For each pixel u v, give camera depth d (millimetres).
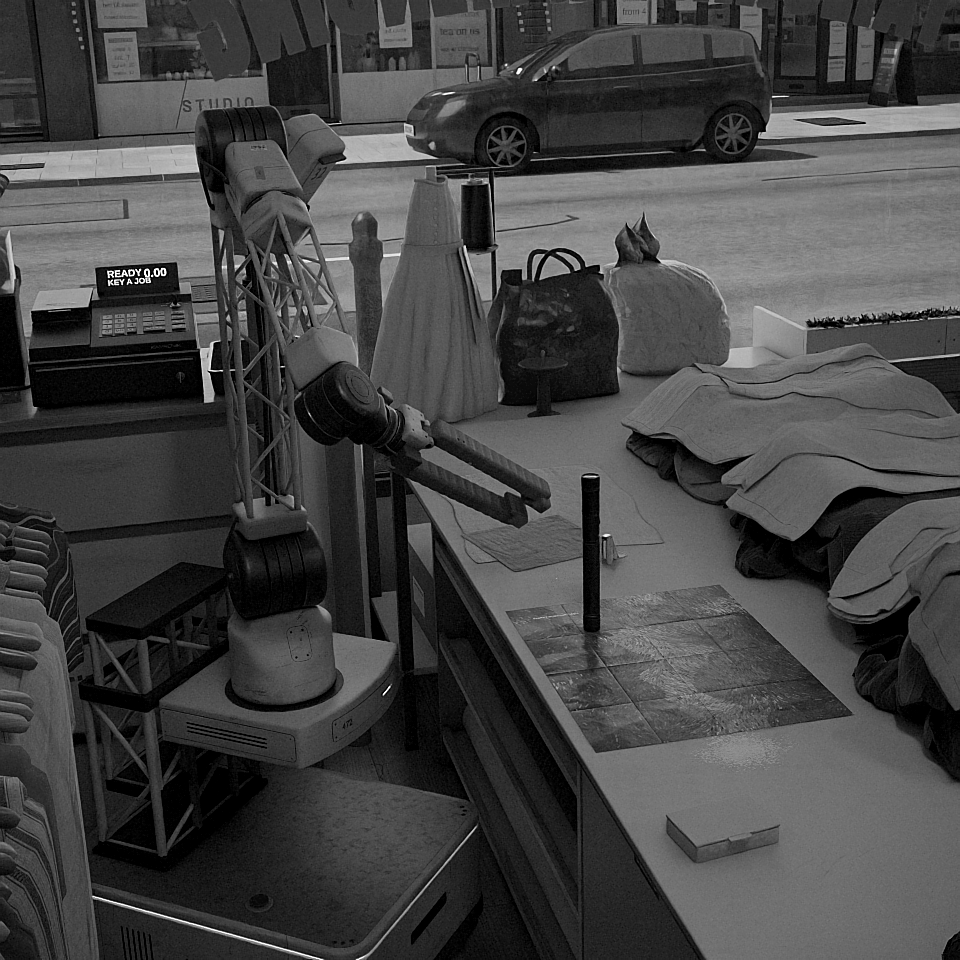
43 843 1501
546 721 2485
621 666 2111
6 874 1361
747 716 1956
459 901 2739
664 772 1826
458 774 3329
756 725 1931
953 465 2398
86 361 3175
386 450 2115
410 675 3528
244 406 2390
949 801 1741
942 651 1783
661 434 2907
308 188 2511
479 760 3355
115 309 3032
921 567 1963
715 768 1831
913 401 2837
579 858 2331
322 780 2913
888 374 2910
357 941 2416
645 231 3748
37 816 1494
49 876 1512
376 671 2638
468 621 3335
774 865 1627
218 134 2232
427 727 3702
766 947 1490
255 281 2375
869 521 2268
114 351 2883
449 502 2807
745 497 2471
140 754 2738
